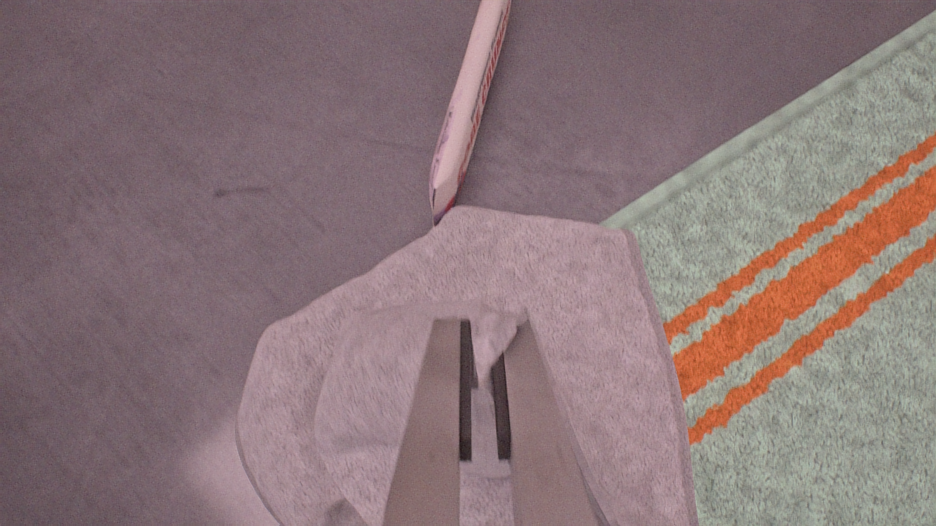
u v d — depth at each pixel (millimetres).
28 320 265
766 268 281
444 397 102
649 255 282
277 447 225
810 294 278
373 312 218
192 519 239
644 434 249
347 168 297
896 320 275
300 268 278
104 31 321
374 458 221
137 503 240
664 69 325
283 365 237
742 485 247
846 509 245
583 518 81
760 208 292
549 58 325
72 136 298
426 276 254
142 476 244
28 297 268
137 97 307
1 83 307
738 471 249
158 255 278
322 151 300
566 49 327
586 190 297
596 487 147
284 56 319
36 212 283
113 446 248
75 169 292
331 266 279
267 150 299
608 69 324
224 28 324
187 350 263
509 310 261
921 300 278
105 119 302
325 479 219
